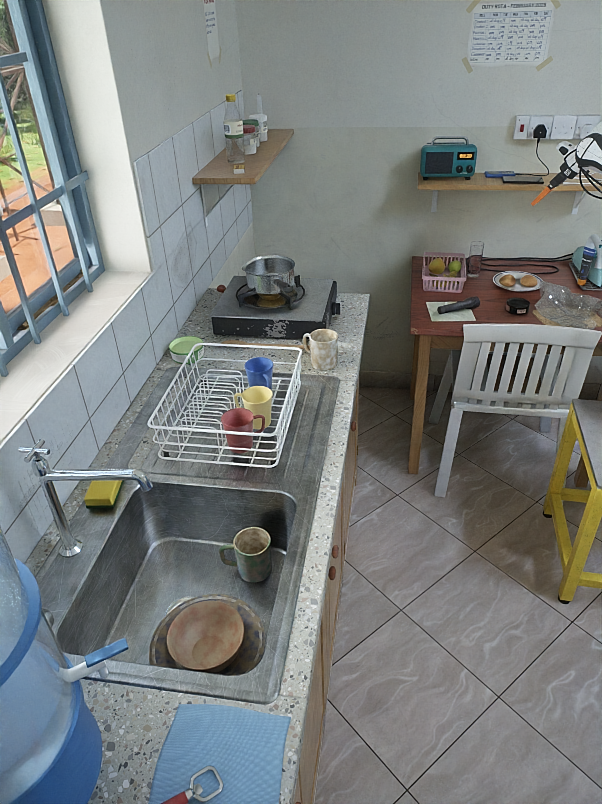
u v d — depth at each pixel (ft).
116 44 4.744
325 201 8.985
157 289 5.783
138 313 5.394
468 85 7.832
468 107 7.977
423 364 7.743
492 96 7.860
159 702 3.132
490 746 5.701
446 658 6.444
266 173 8.888
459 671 6.320
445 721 5.905
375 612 6.939
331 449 4.748
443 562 7.488
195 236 6.748
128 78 4.980
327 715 5.995
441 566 7.439
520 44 7.486
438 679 6.257
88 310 5.067
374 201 8.870
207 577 4.466
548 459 8.976
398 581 7.279
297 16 7.698
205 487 4.466
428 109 8.066
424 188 8.052
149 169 5.434
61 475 3.555
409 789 5.427
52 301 4.936
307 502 4.270
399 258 9.304
